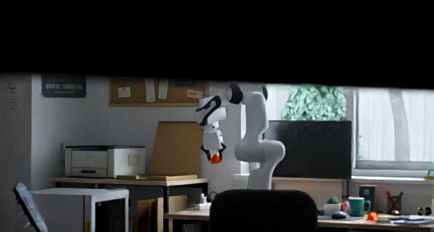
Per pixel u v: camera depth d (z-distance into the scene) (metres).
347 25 0.741
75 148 6.954
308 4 0.710
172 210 6.761
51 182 6.960
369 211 6.271
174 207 6.781
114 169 6.772
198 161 6.883
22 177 6.821
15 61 0.535
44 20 0.549
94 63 0.573
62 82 7.055
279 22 0.687
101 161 6.812
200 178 6.896
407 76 0.796
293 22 0.698
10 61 0.533
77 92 7.194
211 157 6.954
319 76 0.718
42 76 0.554
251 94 5.724
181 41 0.622
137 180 6.626
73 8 0.563
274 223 4.520
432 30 0.822
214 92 6.950
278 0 0.687
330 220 5.894
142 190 7.186
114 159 6.773
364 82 0.757
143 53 0.600
